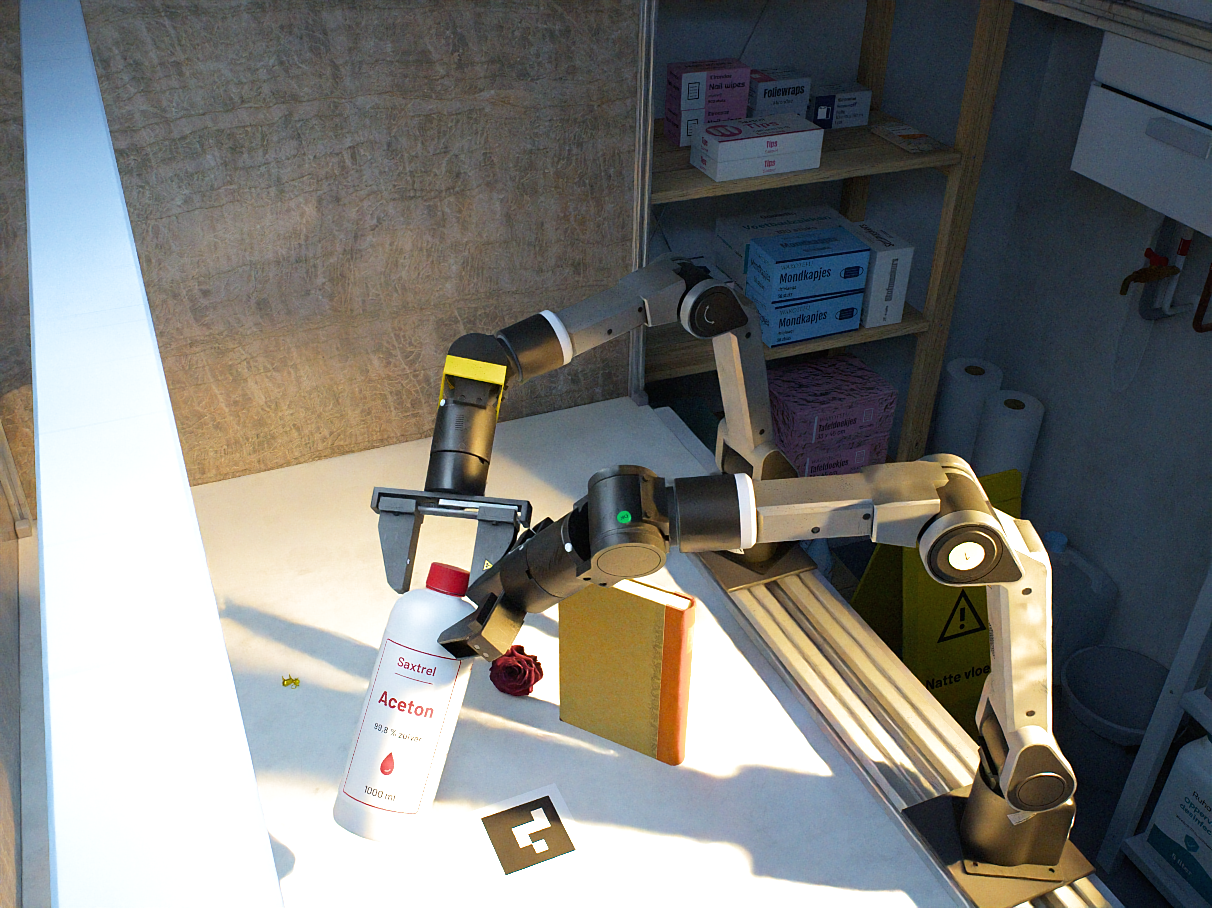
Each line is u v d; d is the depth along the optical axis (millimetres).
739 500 862
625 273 1765
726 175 1828
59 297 381
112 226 431
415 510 1079
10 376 1476
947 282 2095
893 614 2441
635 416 1836
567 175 1640
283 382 1632
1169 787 1933
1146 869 2007
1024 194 2507
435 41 1470
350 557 1530
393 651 1030
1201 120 1685
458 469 1075
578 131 1612
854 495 869
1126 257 2271
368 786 1019
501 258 1667
